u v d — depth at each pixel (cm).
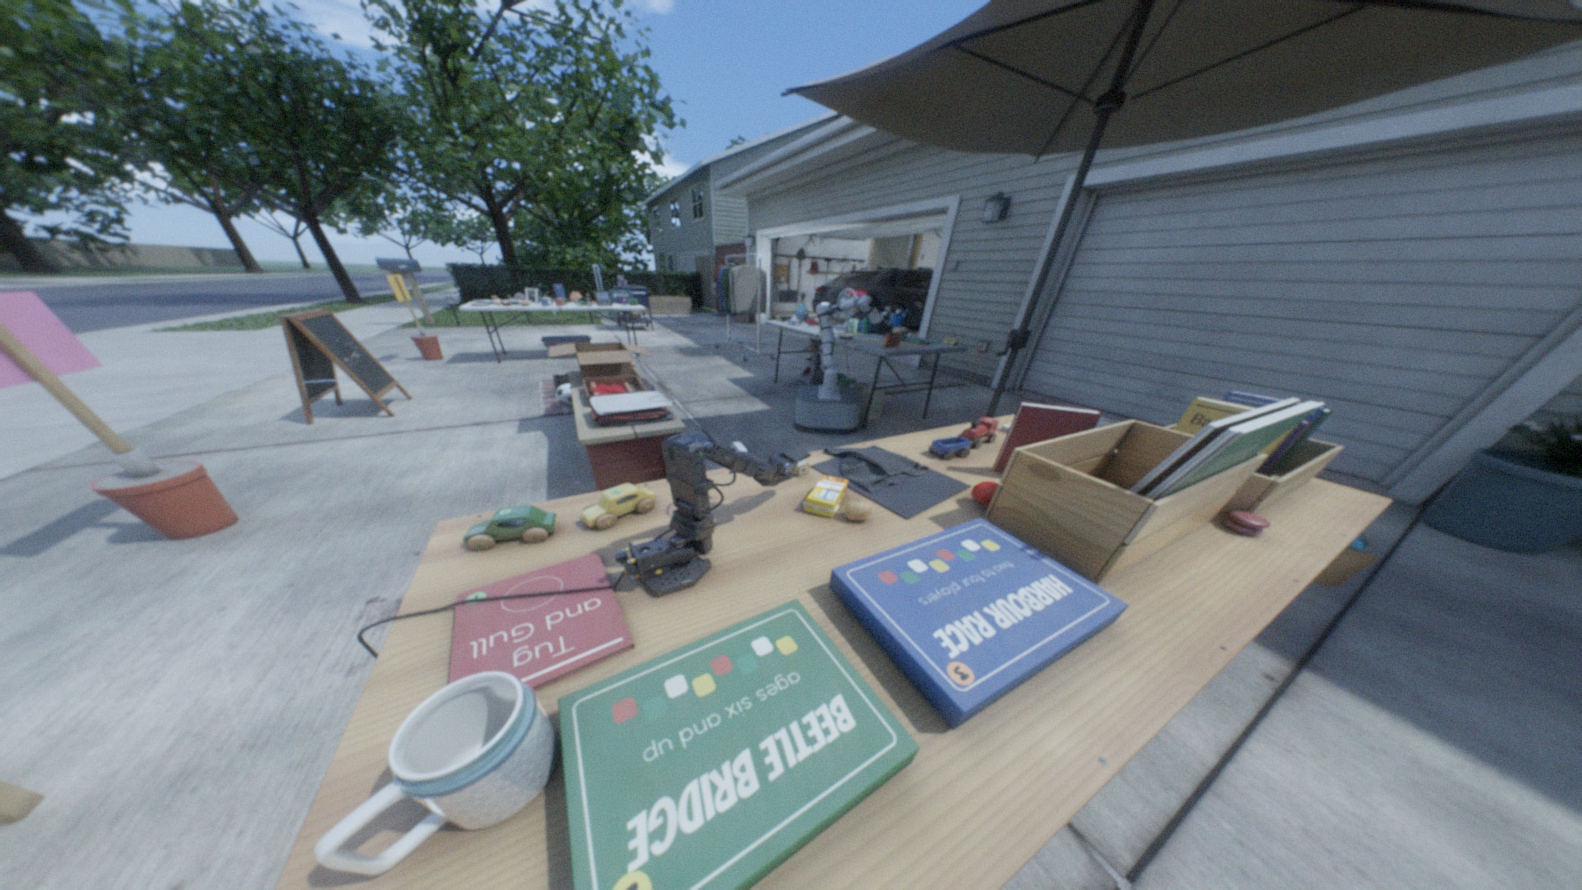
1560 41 124.5
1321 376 245.5
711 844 27.2
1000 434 115.6
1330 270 233.8
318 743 89.2
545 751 32.5
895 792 33.8
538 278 1018.3
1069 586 51.4
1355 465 241.6
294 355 239.0
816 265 919.2
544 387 355.5
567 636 45.7
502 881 28.1
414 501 180.5
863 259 977.9
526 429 264.9
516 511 61.4
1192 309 288.8
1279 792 87.3
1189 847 78.1
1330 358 240.8
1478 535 178.9
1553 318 184.0
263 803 79.1
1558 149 175.4
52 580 129.9
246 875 69.8
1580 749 98.2
